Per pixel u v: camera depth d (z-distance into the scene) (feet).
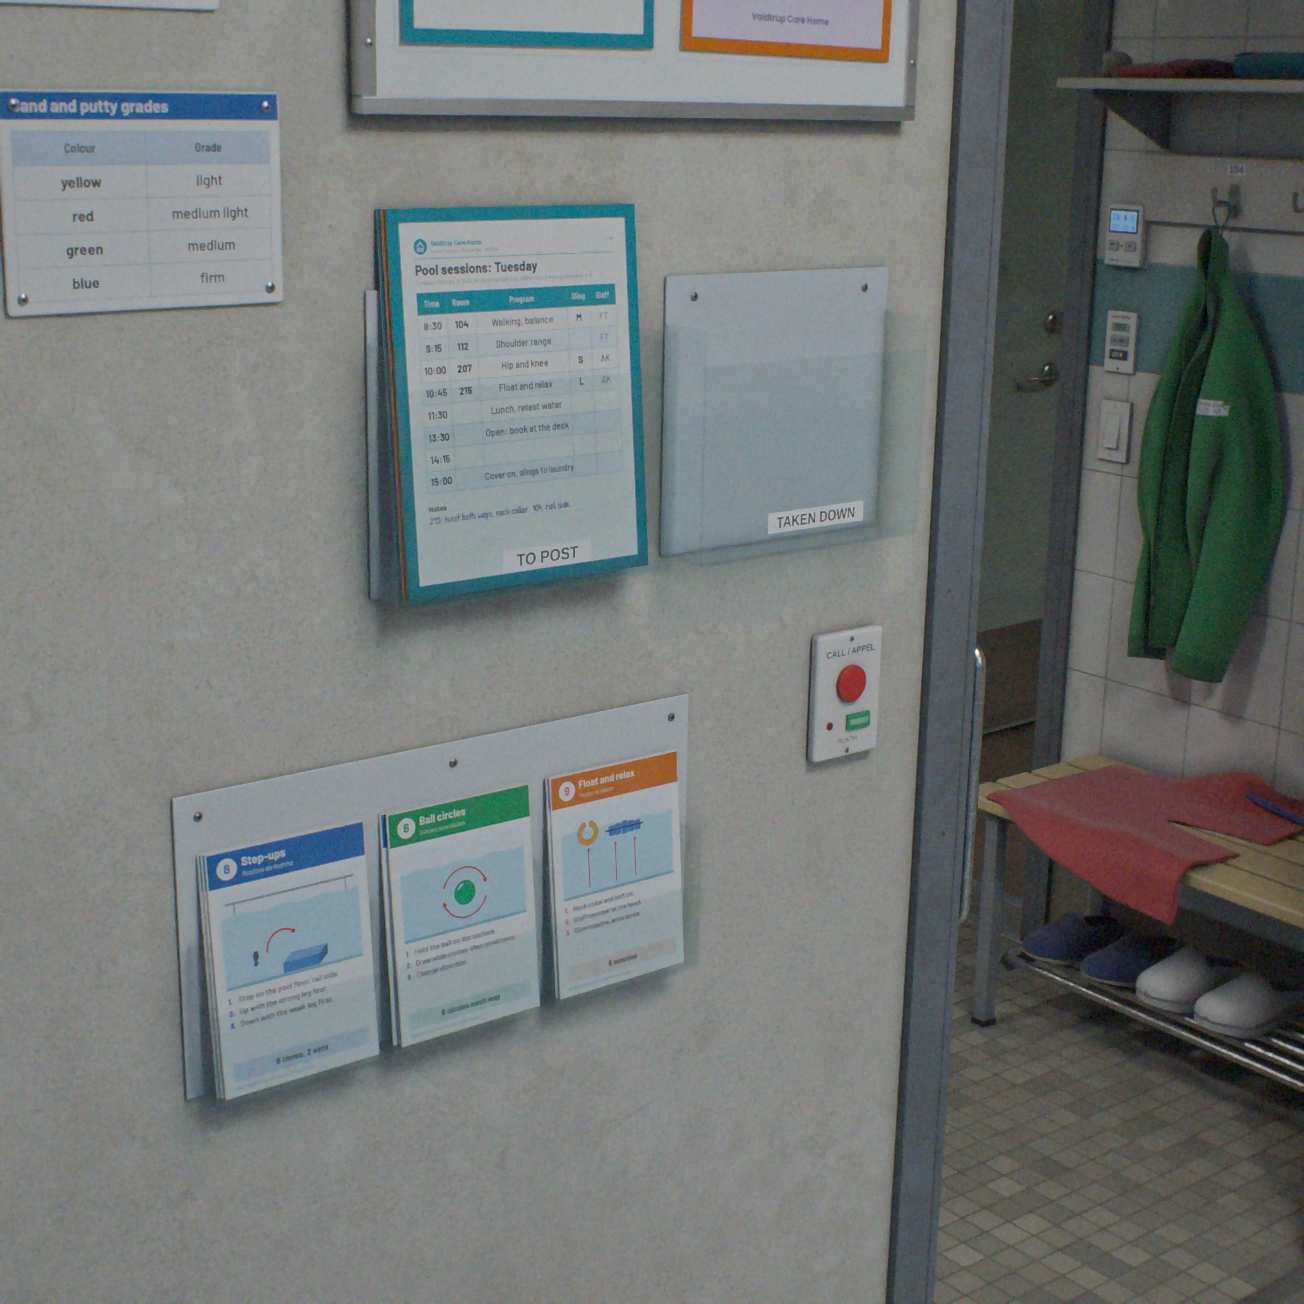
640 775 5.941
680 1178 6.465
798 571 6.204
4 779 4.769
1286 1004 11.773
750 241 5.807
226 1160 5.386
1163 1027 11.806
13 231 4.487
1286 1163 11.187
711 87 5.541
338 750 5.325
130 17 4.555
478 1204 5.965
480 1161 5.934
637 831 5.962
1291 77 10.762
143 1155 5.225
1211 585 12.045
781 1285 6.883
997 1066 12.285
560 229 5.355
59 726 4.826
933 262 6.273
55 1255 5.127
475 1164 5.925
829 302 6.028
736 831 6.282
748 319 5.850
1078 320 12.935
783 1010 6.589
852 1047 6.838
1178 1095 11.950
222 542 4.987
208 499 4.938
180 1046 5.223
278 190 4.860
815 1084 6.764
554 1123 6.081
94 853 4.955
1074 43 17.485
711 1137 6.512
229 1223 5.435
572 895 5.845
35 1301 5.120
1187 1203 10.758
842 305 6.063
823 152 5.903
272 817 5.232
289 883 5.270
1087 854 11.708
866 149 6.003
